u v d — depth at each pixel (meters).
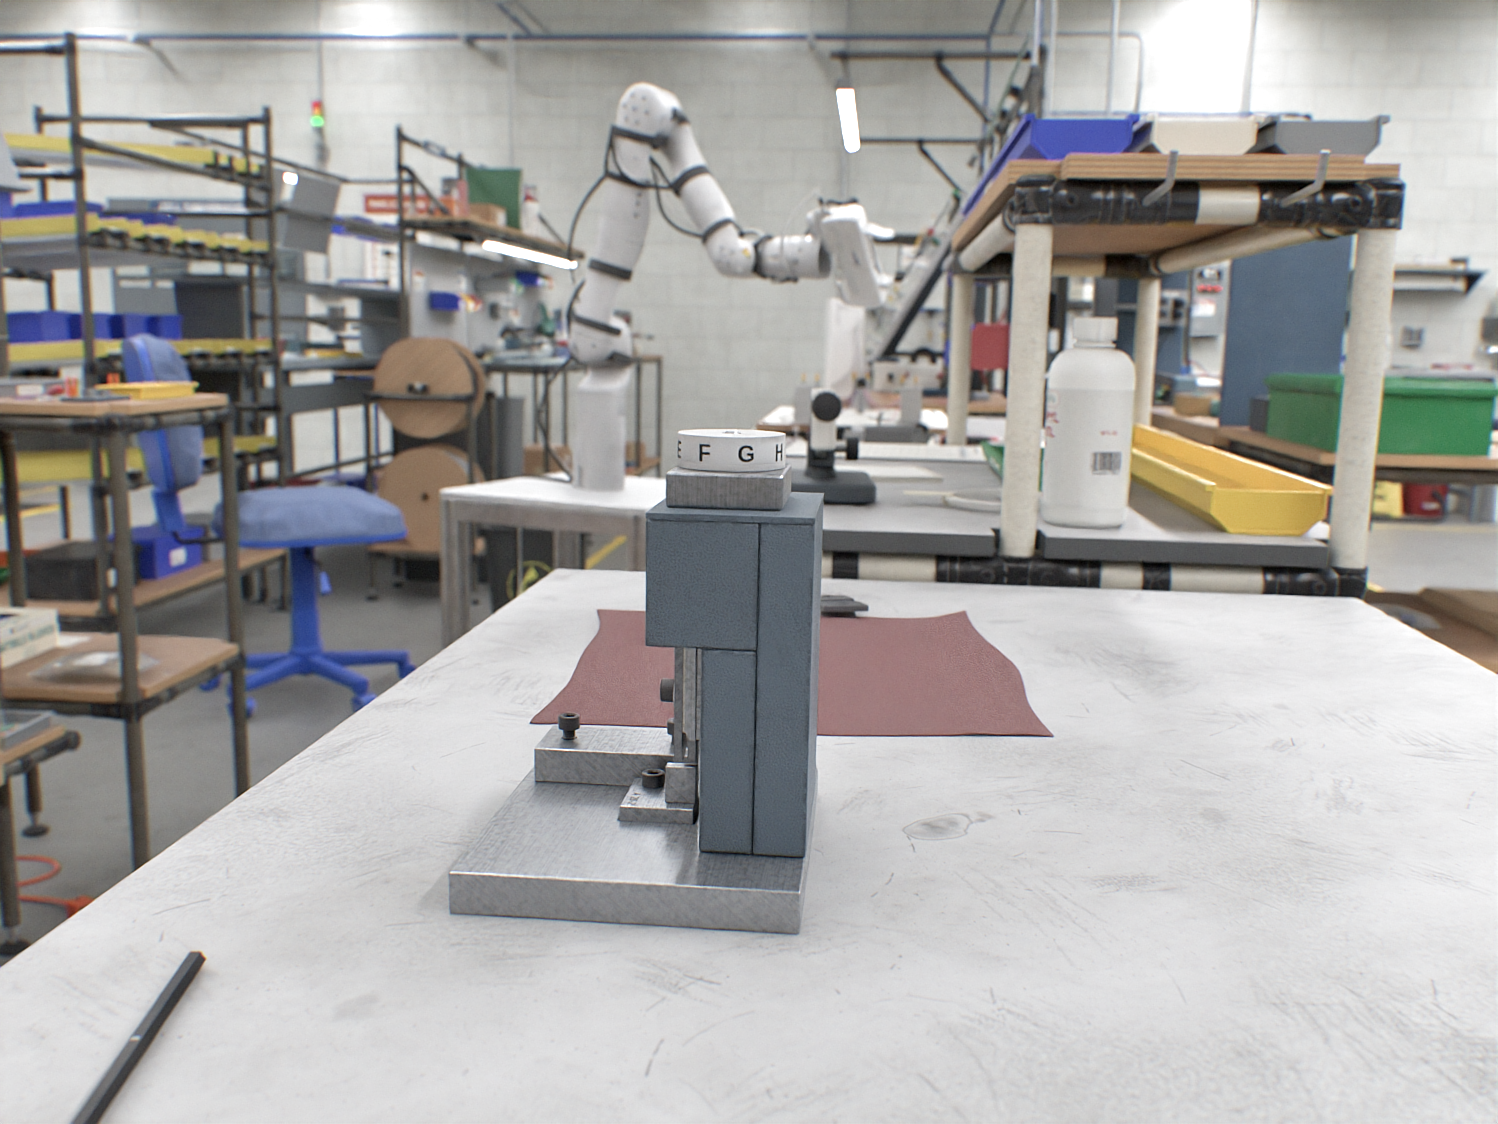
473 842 0.434
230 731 3.400
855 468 1.482
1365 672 0.745
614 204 2.399
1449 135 8.195
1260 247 1.272
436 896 0.425
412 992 0.364
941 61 4.270
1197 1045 0.344
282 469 4.793
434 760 0.560
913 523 1.093
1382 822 0.509
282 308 9.061
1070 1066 0.333
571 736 0.504
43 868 2.524
